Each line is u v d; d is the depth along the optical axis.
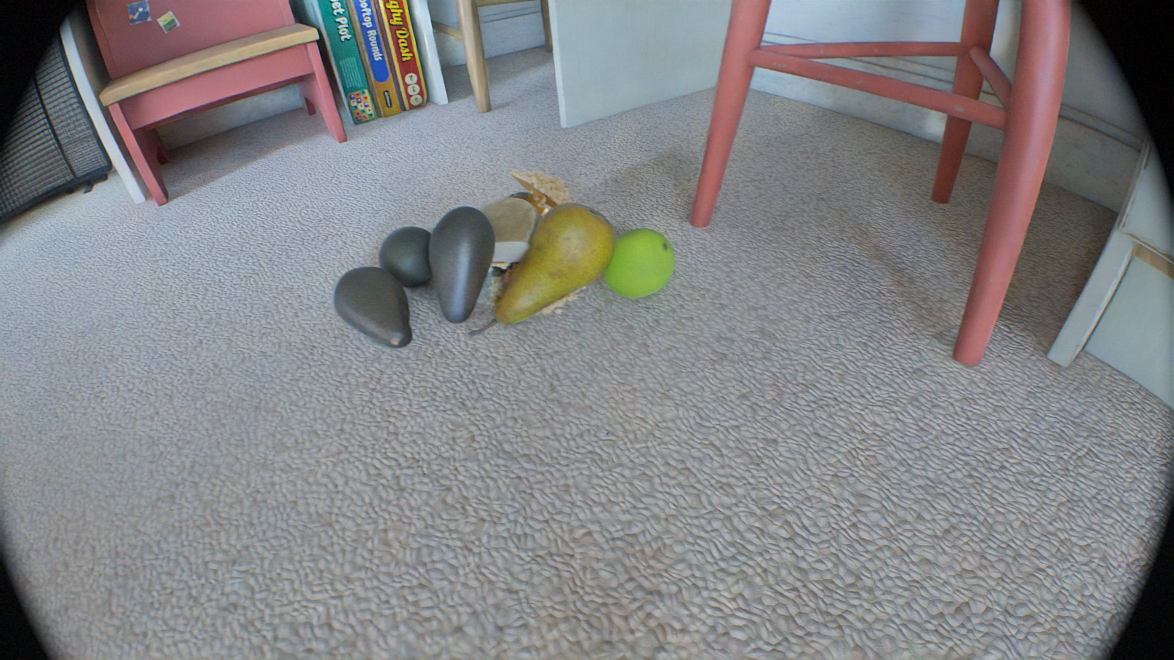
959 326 0.457
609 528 0.341
